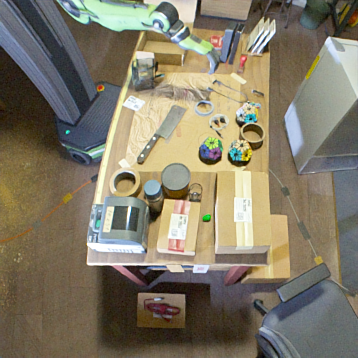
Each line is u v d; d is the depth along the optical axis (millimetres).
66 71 1071
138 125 903
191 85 994
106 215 701
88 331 1446
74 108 1250
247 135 1042
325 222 2075
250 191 902
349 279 2069
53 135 1483
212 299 1737
